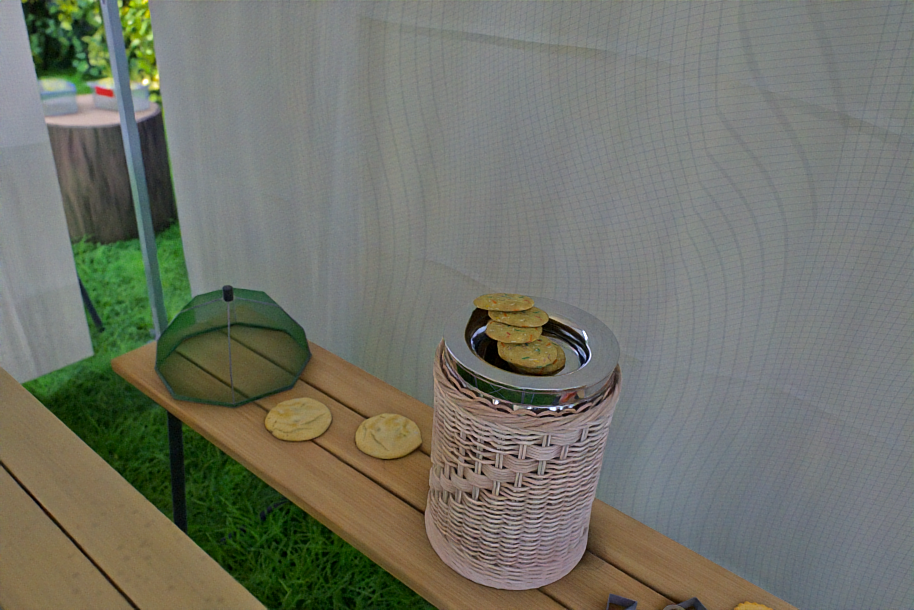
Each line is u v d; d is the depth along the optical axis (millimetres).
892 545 839
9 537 496
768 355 890
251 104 1319
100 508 524
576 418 701
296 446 996
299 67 1208
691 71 783
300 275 1405
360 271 1219
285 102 1253
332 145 1209
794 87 745
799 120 757
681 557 867
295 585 1285
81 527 507
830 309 814
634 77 828
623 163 876
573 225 960
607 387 738
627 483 1066
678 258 877
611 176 894
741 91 766
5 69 1403
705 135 801
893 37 684
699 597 818
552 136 927
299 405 1055
